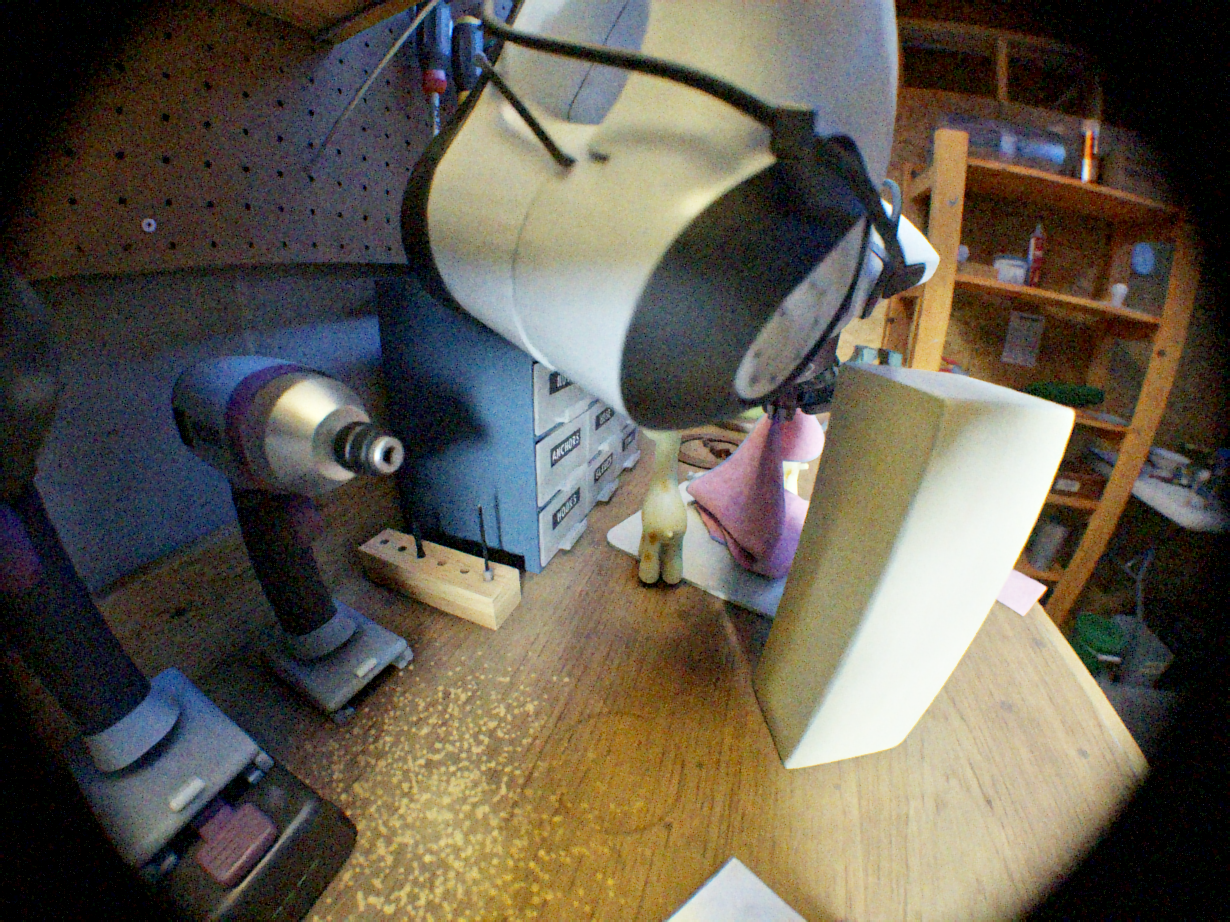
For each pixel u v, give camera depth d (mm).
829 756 177
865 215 102
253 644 240
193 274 196
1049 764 145
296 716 196
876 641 142
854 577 150
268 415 128
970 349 1259
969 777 155
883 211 85
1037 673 207
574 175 99
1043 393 1100
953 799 146
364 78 245
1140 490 840
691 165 83
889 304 1304
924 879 114
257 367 148
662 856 144
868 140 103
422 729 203
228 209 189
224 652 221
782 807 162
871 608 136
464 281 142
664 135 85
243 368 147
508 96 118
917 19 911
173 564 190
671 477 340
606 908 123
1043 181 782
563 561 368
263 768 125
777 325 101
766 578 336
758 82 78
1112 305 786
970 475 116
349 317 324
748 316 90
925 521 121
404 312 306
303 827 112
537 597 321
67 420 141
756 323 91
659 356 97
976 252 1139
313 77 208
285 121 203
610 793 175
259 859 94
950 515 121
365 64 240
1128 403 1034
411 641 267
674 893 128
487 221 119
